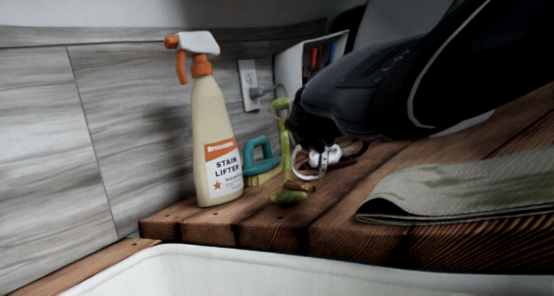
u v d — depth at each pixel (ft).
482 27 0.675
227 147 1.684
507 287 0.766
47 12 1.390
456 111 0.675
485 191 1.041
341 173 1.825
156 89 1.835
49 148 1.504
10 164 1.405
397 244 0.988
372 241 1.043
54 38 1.397
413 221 1.002
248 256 1.251
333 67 0.960
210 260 1.403
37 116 1.434
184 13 1.894
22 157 1.432
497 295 0.779
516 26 0.630
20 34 1.304
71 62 1.476
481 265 0.896
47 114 1.462
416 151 1.853
